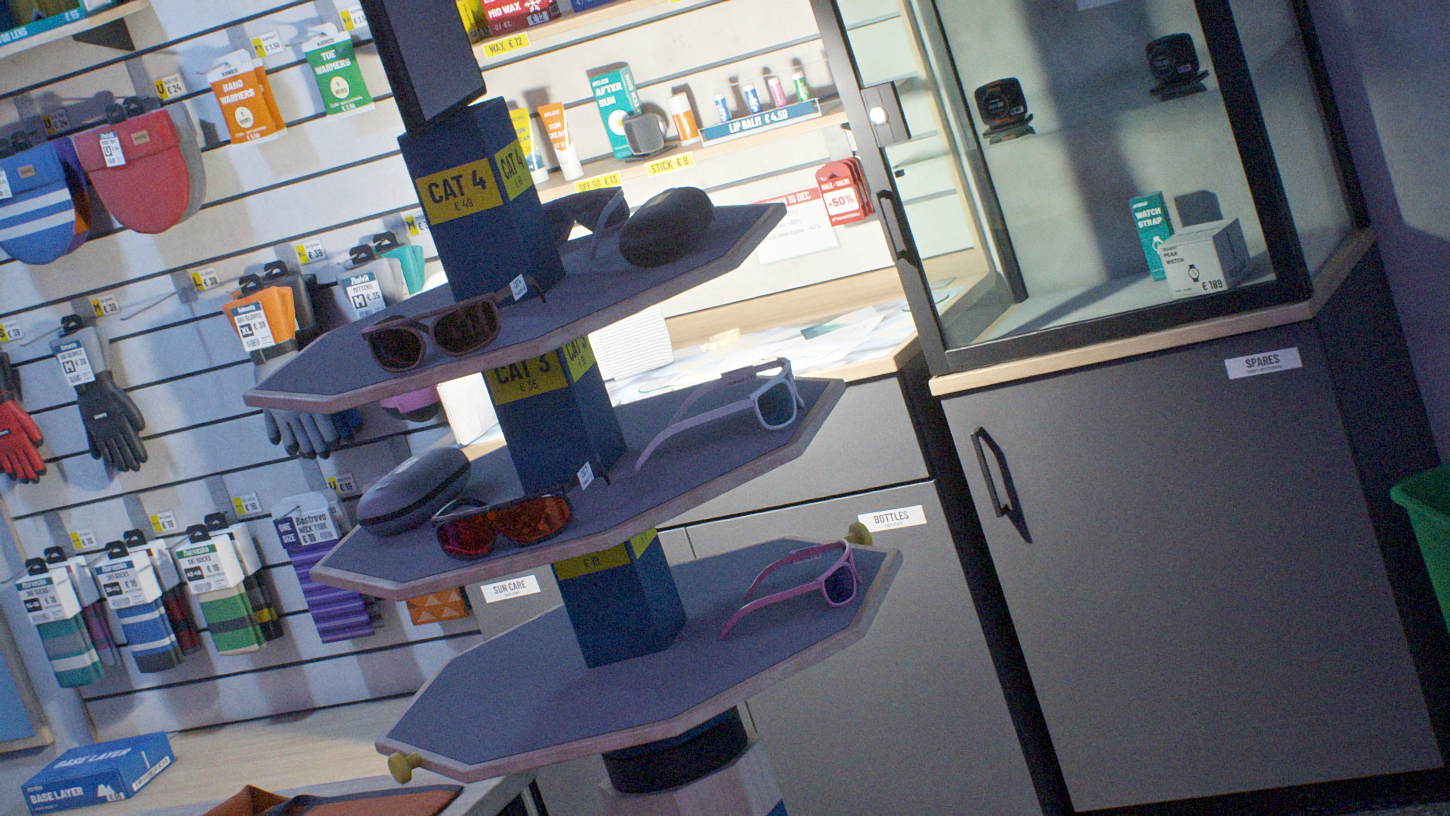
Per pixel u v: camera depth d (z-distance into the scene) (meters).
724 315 5.033
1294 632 4.347
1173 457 4.335
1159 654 4.455
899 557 2.845
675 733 2.575
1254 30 4.456
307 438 5.312
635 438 2.856
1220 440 4.294
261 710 5.786
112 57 5.402
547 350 2.503
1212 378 4.266
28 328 5.709
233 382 5.538
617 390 4.845
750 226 2.700
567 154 4.889
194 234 5.459
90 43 5.268
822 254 4.913
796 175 4.884
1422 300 4.519
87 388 5.596
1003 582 4.528
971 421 4.457
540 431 2.750
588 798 4.964
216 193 5.406
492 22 4.904
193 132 5.316
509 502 2.571
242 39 5.263
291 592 5.652
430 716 2.832
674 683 2.677
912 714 4.632
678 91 4.925
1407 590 4.314
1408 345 4.553
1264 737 4.427
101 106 5.451
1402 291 4.527
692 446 2.743
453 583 2.584
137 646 5.713
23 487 5.855
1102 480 4.397
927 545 4.517
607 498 2.657
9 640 6.018
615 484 2.699
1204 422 4.295
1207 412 4.288
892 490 4.510
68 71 5.456
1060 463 4.417
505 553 2.586
